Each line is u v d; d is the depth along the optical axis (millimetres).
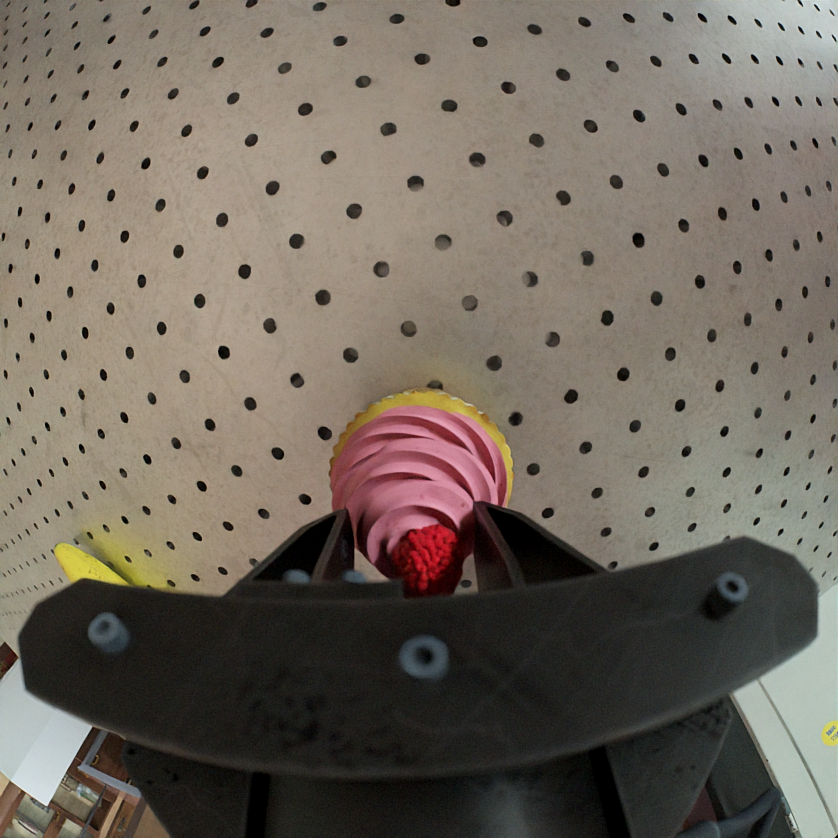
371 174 129
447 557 94
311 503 176
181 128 120
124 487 181
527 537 96
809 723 259
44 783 744
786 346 139
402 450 111
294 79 114
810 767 196
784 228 119
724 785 400
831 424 150
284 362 154
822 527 174
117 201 131
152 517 186
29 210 128
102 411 166
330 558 79
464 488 114
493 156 124
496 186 128
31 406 168
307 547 97
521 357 149
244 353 153
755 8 72
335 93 117
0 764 610
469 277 140
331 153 130
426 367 153
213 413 163
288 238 138
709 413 153
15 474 188
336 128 122
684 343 143
